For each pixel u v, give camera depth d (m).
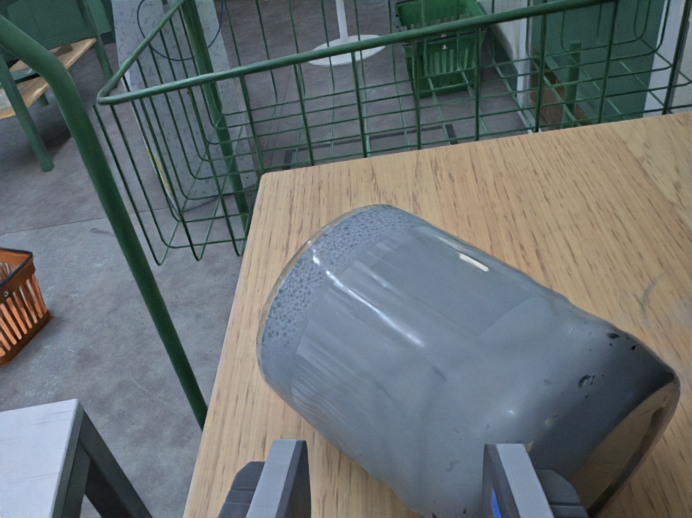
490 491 0.105
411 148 1.907
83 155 0.542
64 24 4.476
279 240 0.344
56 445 0.454
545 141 0.340
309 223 0.348
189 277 1.728
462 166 0.346
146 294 0.648
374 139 2.029
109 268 1.904
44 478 0.431
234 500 0.111
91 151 0.538
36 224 2.339
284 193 0.383
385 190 0.351
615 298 0.236
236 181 1.064
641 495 0.175
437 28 0.421
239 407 0.255
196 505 0.224
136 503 0.574
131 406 1.391
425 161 0.362
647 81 1.009
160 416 1.338
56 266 2.023
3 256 1.752
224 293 1.618
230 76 0.481
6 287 1.589
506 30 2.002
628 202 0.278
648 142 0.309
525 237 0.282
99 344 1.612
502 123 1.870
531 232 0.283
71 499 0.443
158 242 1.937
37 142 2.658
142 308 1.680
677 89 0.886
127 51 1.893
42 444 0.459
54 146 3.014
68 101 0.506
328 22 3.283
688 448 0.181
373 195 0.350
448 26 0.418
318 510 0.207
